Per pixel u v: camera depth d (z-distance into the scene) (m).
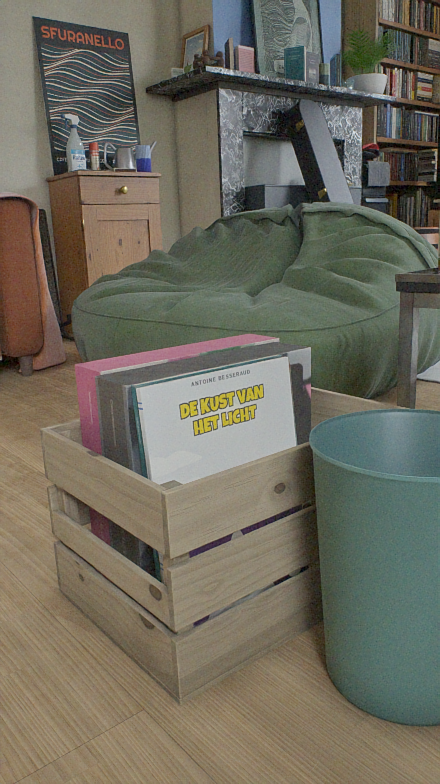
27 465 1.306
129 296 1.827
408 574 0.534
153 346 1.617
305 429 0.866
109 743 0.579
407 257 1.766
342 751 0.559
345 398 0.865
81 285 2.892
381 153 4.065
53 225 3.001
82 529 0.741
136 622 0.664
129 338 1.674
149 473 0.668
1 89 2.767
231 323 1.515
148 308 1.688
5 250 1.969
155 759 0.559
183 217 3.450
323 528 0.596
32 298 2.051
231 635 0.652
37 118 2.890
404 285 0.833
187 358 0.803
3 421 1.630
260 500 0.644
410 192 4.405
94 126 3.022
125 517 0.637
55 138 2.906
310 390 0.859
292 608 0.708
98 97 3.022
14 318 2.025
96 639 0.731
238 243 2.071
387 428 0.692
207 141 3.173
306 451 0.676
